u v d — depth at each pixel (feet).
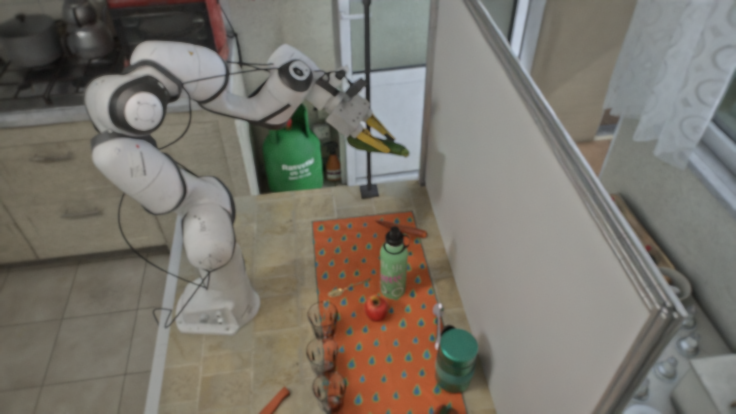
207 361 4.561
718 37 3.962
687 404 4.412
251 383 4.415
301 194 6.025
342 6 7.779
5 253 8.481
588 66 9.993
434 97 5.246
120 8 6.825
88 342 7.942
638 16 4.546
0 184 7.578
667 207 5.716
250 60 8.917
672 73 4.346
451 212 5.027
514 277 3.512
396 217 5.750
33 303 8.449
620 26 9.519
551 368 3.057
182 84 3.577
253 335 4.737
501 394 4.046
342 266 5.279
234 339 4.710
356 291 5.063
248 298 4.763
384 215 5.774
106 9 8.027
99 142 3.497
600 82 10.281
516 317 3.550
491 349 4.187
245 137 8.465
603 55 9.878
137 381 7.492
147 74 3.397
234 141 7.671
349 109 4.626
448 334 4.144
